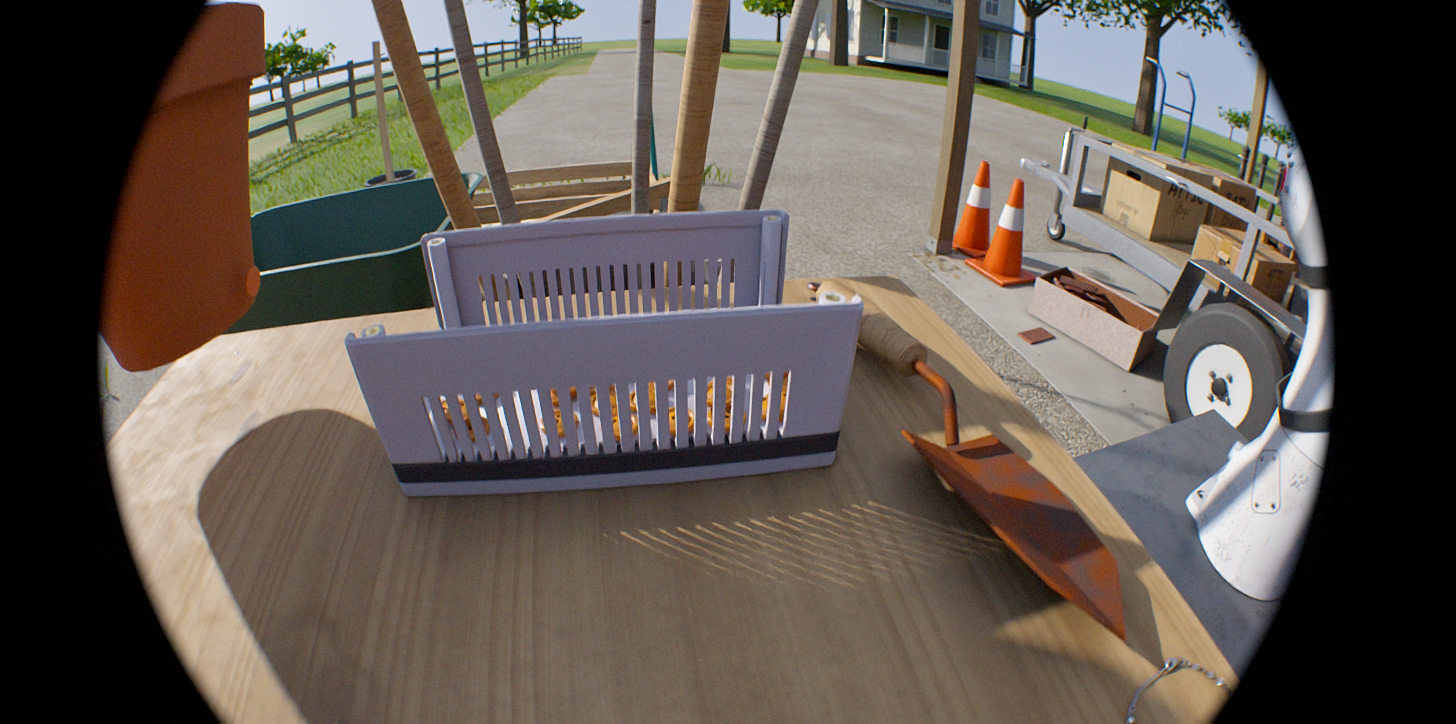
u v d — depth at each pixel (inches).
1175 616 6.96
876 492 10.25
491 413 8.97
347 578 7.86
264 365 13.37
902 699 6.64
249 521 8.48
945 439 11.54
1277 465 11.89
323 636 6.78
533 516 9.58
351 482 9.85
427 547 8.72
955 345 14.92
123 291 7.26
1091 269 102.49
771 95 26.63
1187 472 18.25
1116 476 18.52
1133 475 18.47
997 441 11.27
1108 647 6.79
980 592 8.13
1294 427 11.16
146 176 6.72
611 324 8.46
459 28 25.49
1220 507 14.52
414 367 8.26
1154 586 7.62
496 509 9.65
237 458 9.95
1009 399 12.76
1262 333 40.76
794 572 8.71
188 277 8.60
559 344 8.50
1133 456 19.44
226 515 8.46
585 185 85.92
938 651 7.27
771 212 13.06
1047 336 76.22
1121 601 6.93
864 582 8.49
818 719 6.47
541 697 6.62
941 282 91.83
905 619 7.83
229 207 9.43
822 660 7.29
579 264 13.02
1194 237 68.23
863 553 9.02
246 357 13.71
